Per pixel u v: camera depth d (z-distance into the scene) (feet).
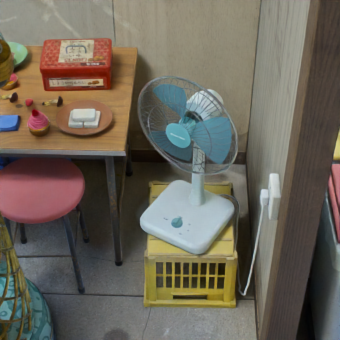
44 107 7.108
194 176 7.107
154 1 7.622
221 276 7.223
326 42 4.237
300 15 4.775
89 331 7.301
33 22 7.857
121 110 7.067
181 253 7.050
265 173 6.759
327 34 4.199
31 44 8.054
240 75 8.236
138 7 7.679
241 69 8.178
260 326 6.900
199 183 7.154
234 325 7.349
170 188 7.527
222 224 7.170
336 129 4.689
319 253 6.724
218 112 6.568
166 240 7.096
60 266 7.941
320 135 4.729
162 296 7.467
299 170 4.952
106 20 7.804
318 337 6.789
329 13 4.103
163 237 7.094
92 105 7.051
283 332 6.288
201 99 6.495
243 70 8.187
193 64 8.156
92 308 7.515
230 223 7.367
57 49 7.358
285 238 5.440
